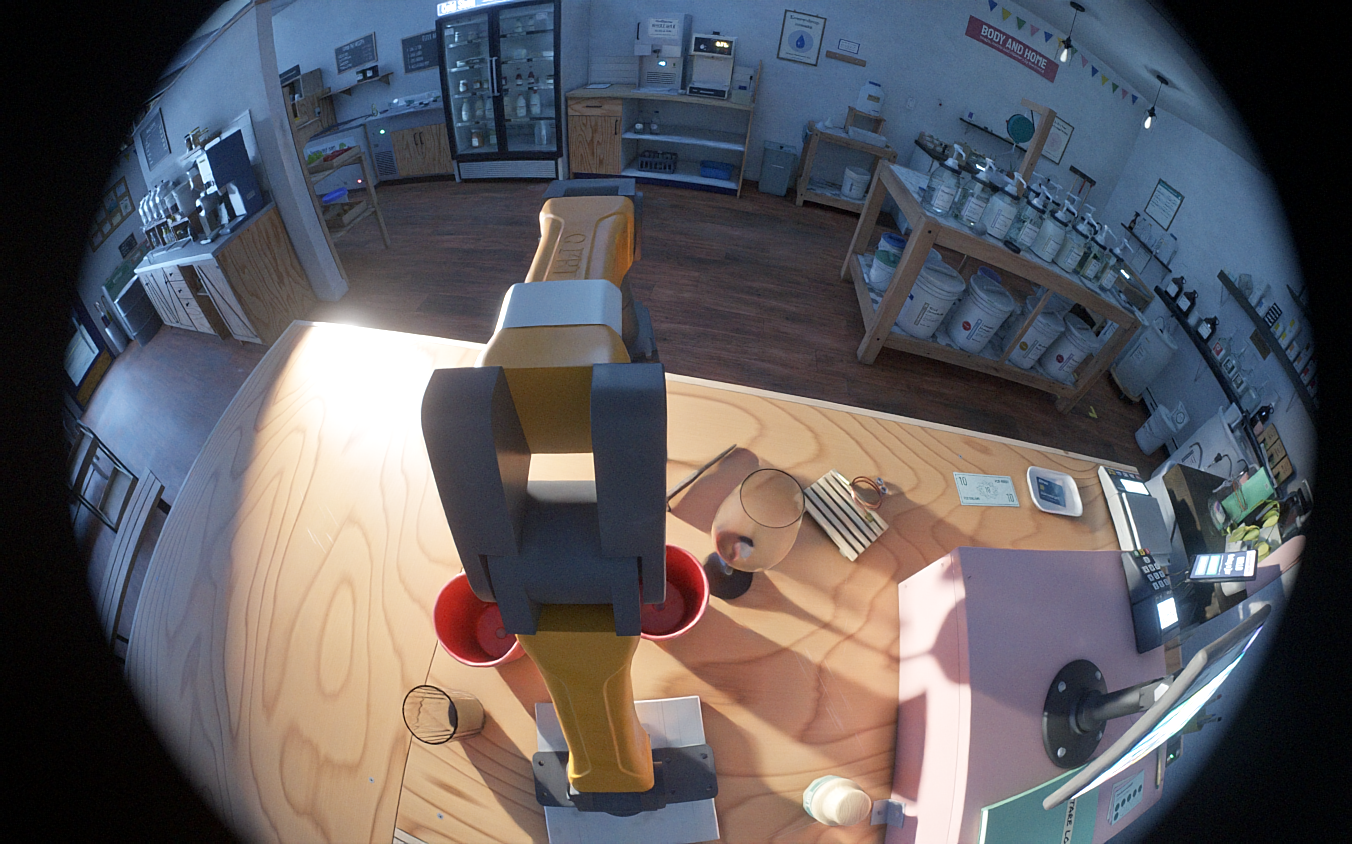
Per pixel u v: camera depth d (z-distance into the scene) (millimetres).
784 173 3521
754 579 522
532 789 323
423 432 132
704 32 2772
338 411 608
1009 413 2181
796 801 338
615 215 250
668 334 2268
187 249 1297
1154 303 2336
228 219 1381
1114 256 1454
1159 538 506
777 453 650
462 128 3202
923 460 666
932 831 233
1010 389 2327
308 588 411
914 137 3186
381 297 2322
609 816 308
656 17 2384
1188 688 90
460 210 3135
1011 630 340
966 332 2045
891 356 2359
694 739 379
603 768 217
